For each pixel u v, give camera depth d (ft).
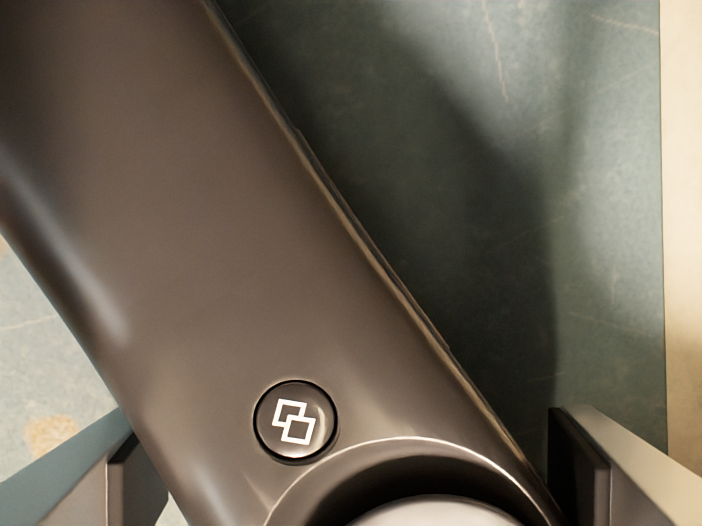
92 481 0.408
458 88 0.511
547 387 0.570
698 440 0.599
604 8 0.506
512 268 0.545
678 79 0.528
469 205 0.531
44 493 0.374
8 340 0.528
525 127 0.521
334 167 0.517
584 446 0.457
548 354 0.564
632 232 0.546
